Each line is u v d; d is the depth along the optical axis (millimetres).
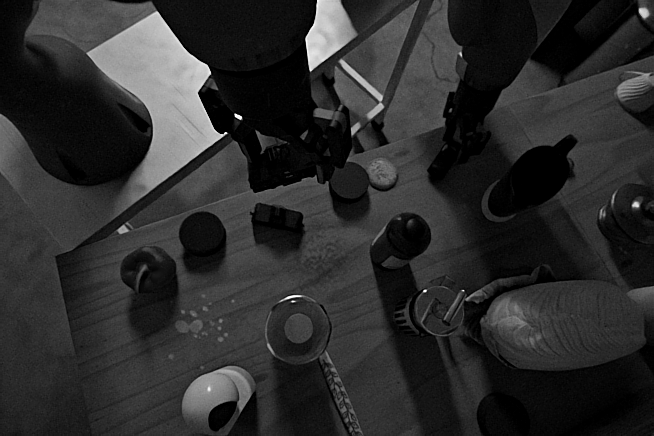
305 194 746
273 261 699
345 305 687
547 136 847
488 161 812
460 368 673
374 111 1620
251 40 208
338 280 700
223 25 197
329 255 713
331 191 737
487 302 699
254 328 659
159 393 614
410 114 1877
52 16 1849
